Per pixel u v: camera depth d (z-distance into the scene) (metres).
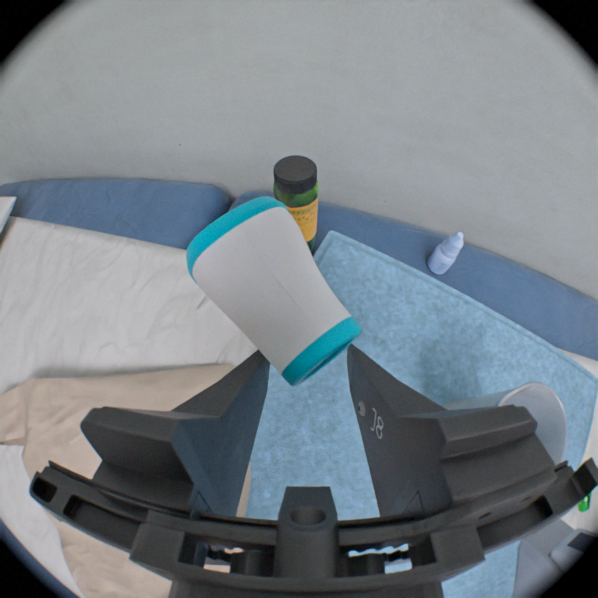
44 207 0.316
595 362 0.201
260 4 0.122
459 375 0.209
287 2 0.118
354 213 0.279
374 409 0.084
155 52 0.166
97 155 0.326
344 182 0.293
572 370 0.200
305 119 0.227
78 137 0.286
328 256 0.255
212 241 0.088
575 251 0.228
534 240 0.252
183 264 0.258
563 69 0.080
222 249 0.090
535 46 0.080
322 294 0.095
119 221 0.286
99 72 0.181
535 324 0.226
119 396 0.188
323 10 0.121
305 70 0.177
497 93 0.134
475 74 0.129
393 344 0.222
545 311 0.231
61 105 0.221
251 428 0.095
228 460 0.074
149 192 0.302
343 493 0.178
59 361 0.220
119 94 0.215
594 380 0.191
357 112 0.205
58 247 0.278
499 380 0.205
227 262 0.090
